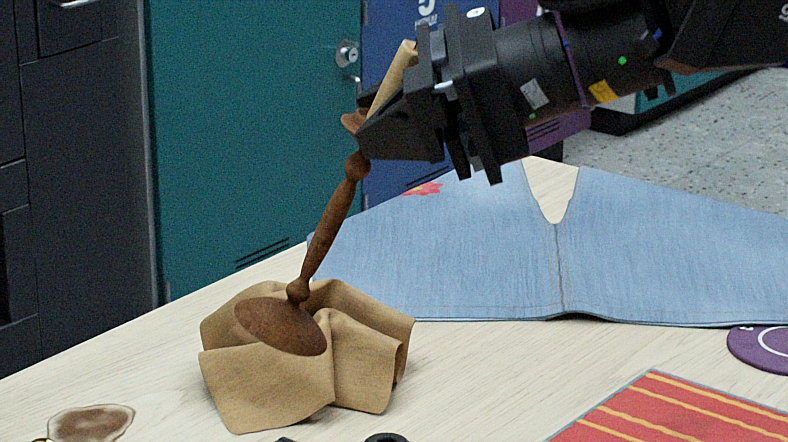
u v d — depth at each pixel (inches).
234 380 52.39
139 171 130.73
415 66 37.66
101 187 121.45
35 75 114.36
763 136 189.22
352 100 146.39
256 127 137.63
